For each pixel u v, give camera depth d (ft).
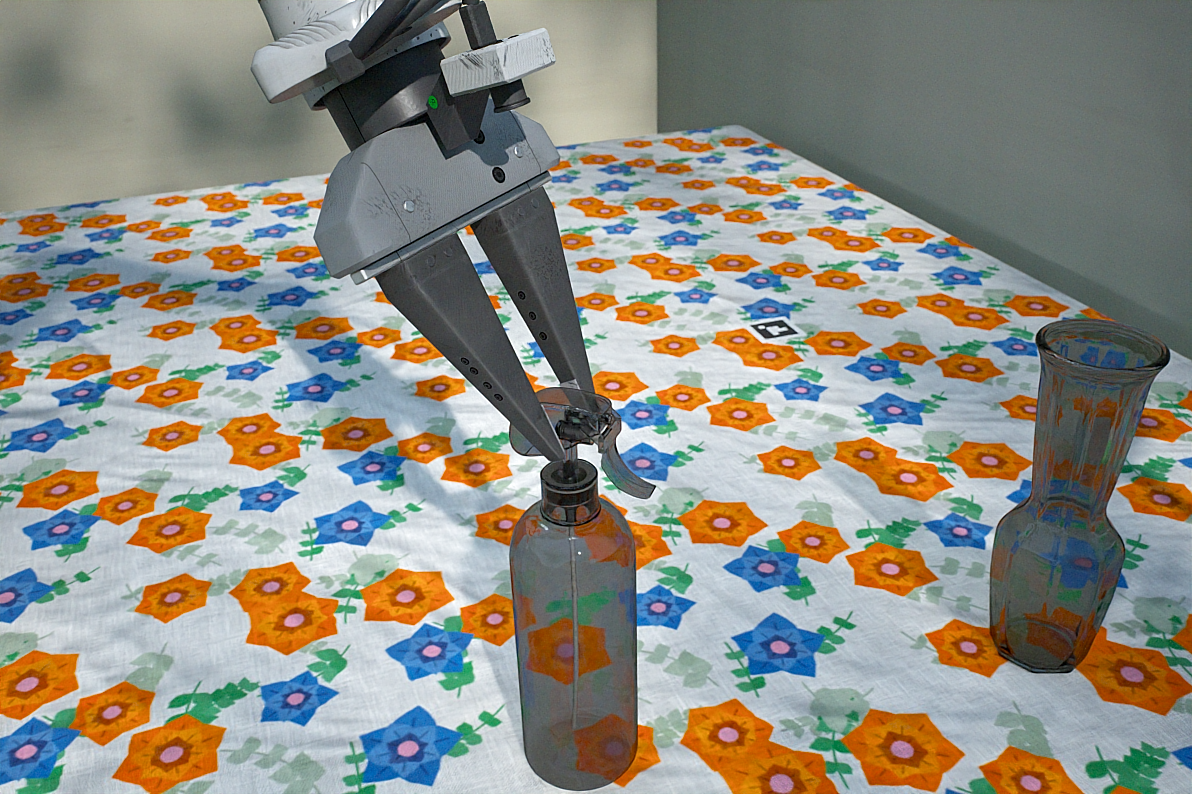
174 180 7.604
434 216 1.624
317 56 1.440
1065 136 4.476
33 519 2.972
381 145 1.581
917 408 3.388
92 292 4.421
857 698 2.292
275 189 5.603
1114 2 4.112
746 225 4.925
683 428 3.317
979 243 5.124
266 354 3.859
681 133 6.367
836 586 2.624
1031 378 3.544
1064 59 4.404
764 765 2.138
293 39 1.439
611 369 3.682
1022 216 4.810
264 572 2.733
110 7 7.004
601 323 4.018
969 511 2.887
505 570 2.714
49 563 2.791
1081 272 4.531
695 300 4.184
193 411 3.497
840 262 4.493
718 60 7.389
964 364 3.645
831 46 6.025
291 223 5.118
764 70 6.802
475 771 2.144
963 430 3.261
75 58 7.065
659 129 8.607
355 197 1.539
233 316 4.166
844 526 2.842
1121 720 2.218
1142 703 2.258
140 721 2.289
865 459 3.131
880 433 3.259
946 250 4.582
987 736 2.189
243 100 7.525
